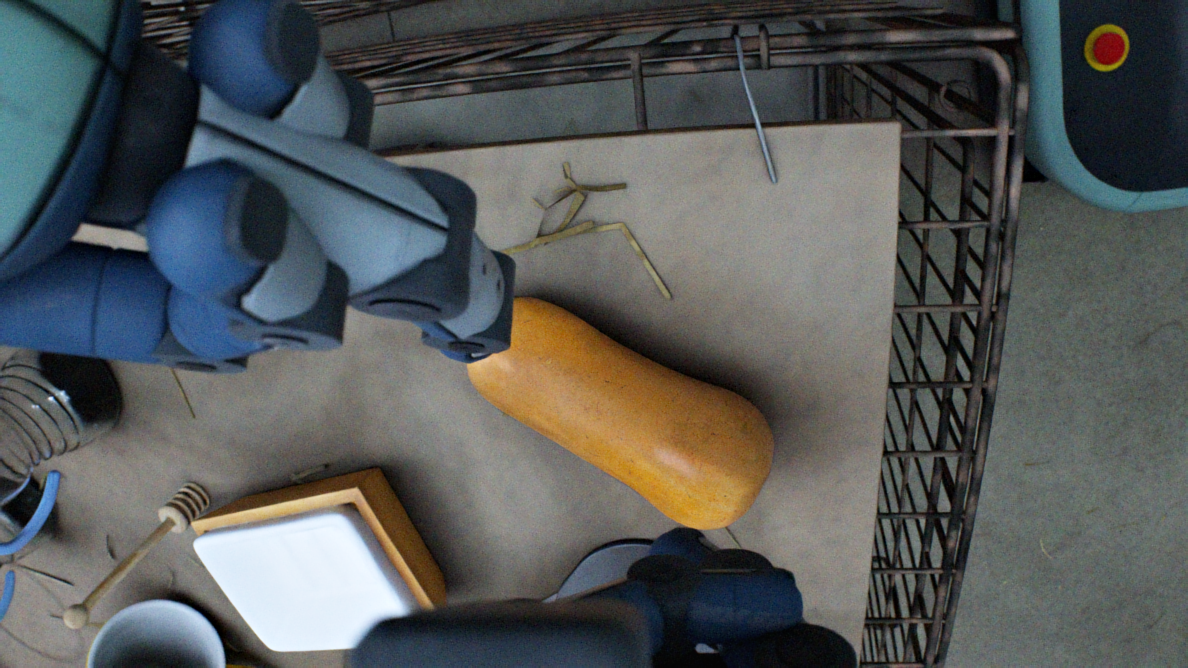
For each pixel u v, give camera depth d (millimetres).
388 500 367
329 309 97
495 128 1082
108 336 108
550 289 314
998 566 1281
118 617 430
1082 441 1141
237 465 400
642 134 280
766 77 980
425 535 394
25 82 56
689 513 282
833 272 288
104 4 64
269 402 373
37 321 102
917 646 494
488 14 1024
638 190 288
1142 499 1166
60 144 61
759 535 352
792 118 998
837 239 282
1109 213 978
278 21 78
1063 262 1023
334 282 98
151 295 110
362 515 345
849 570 352
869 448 320
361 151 101
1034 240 1018
